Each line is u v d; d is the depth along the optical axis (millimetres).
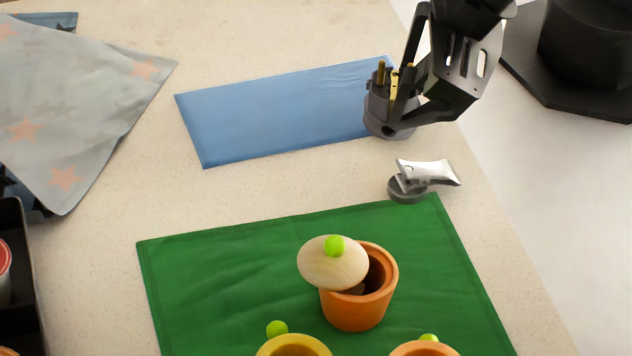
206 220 884
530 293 840
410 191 900
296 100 985
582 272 974
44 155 927
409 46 938
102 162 924
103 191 903
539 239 1001
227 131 954
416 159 939
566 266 979
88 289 831
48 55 1021
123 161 928
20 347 786
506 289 843
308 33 1055
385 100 920
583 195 1041
